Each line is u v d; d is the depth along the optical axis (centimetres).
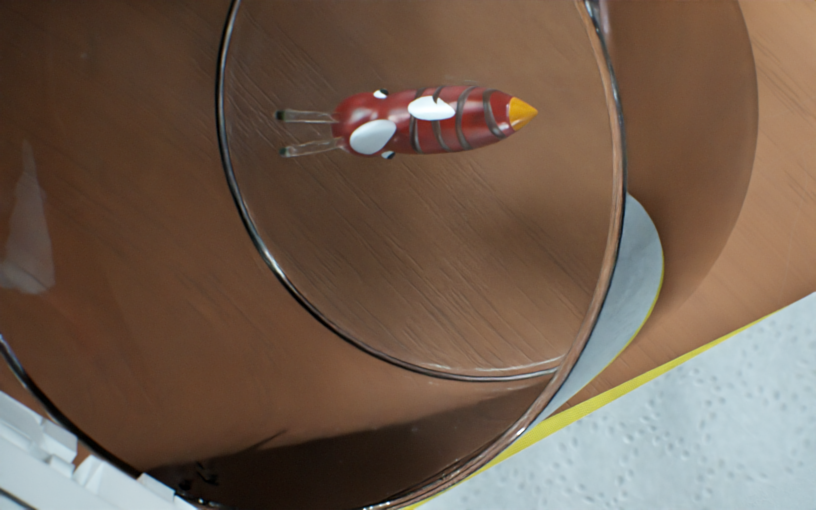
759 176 31.1
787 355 31.2
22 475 8.8
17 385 35.0
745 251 31.3
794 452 31.4
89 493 9.2
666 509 32.1
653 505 32.1
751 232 31.2
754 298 31.4
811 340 31.0
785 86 30.7
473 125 29.5
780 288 31.2
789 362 31.2
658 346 31.9
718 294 31.5
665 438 31.9
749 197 31.2
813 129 30.7
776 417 31.4
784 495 31.5
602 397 32.2
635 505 32.2
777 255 31.2
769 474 31.5
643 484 32.1
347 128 30.3
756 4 30.7
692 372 31.6
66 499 8.8
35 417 14.9
